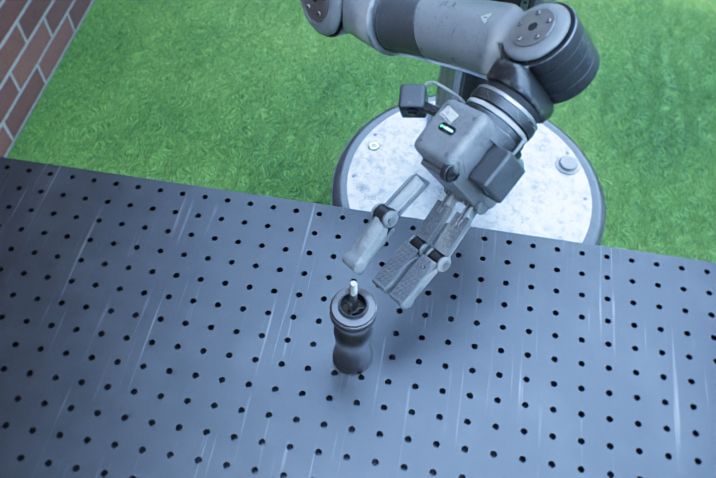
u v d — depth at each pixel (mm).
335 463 632
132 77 1906
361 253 593
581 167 1421
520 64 597
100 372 676
